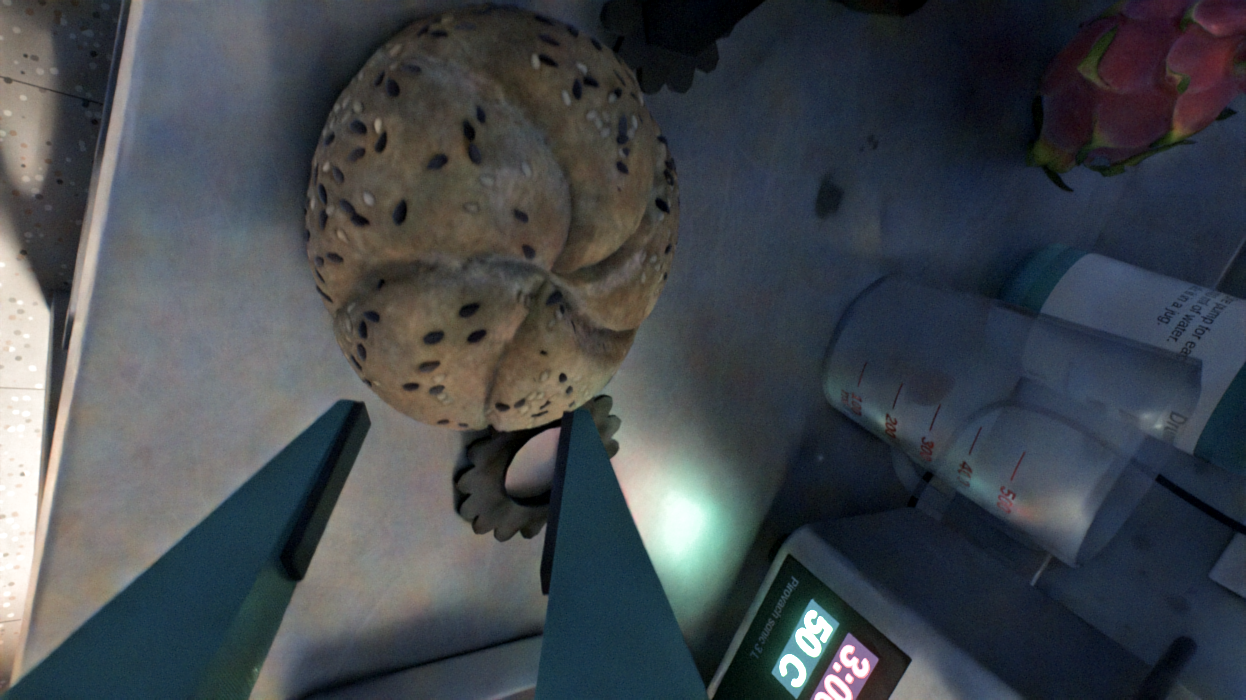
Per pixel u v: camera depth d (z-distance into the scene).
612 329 0.175
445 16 0.140
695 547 0.342
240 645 0.086
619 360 0.186
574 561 0.093
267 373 0.175
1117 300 0.385
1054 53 0.347
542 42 0.142
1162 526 0.467
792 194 0.270
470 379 0.154
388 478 0.212
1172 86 0.286
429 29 0.139
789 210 0.273
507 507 0.243
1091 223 0.484
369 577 0.224
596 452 0.110
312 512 0.101
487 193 0.135
